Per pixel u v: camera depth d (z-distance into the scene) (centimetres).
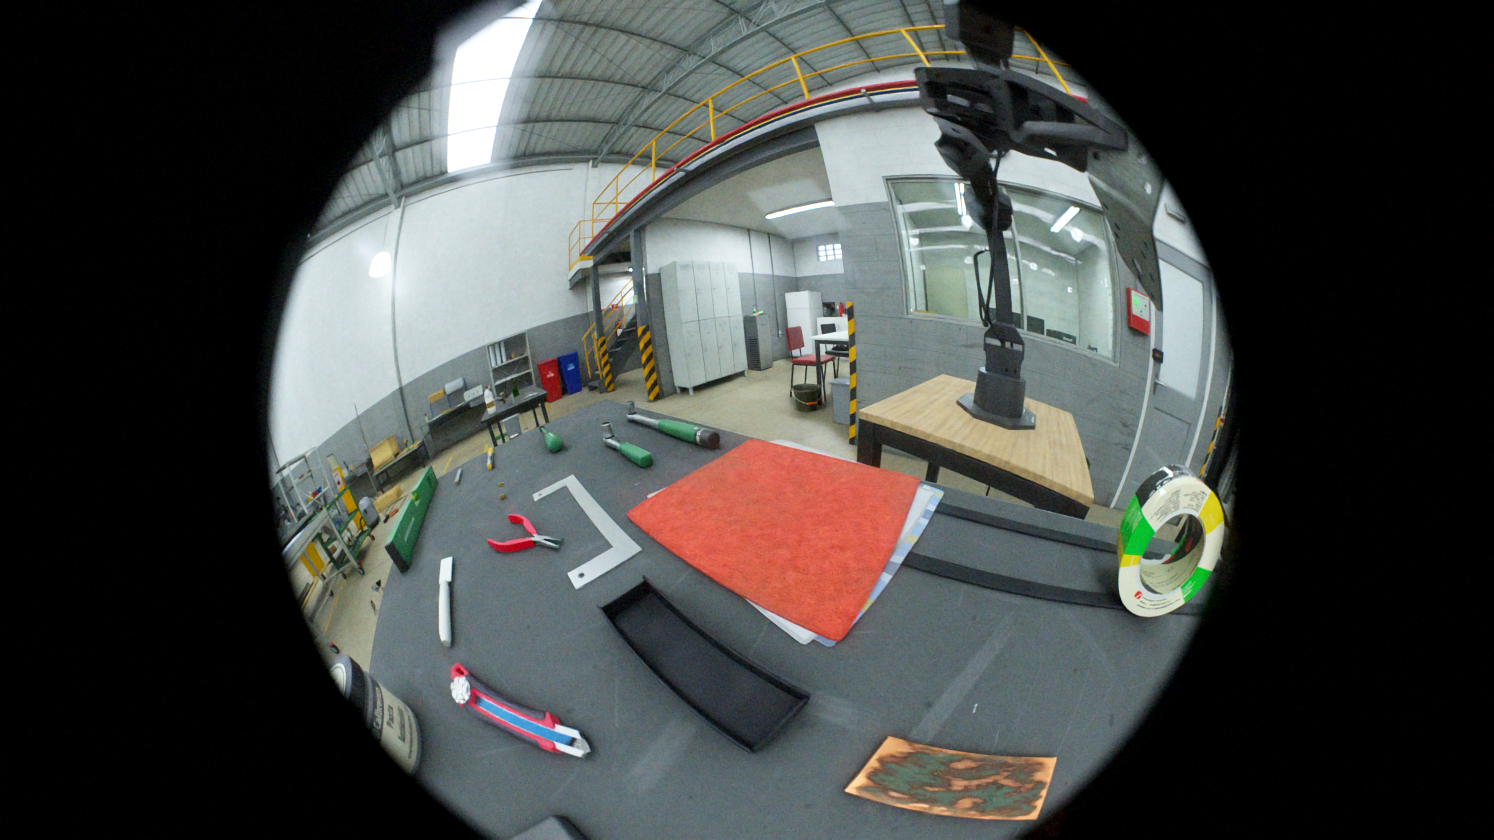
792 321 588.9
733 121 422.3
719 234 420.0
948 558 18.1
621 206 559.3
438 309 269.5
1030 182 47.5
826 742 7.5
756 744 7.8
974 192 20.7
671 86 188.9
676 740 7.9
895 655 12.0
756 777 5.7
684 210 321.9
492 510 28.4
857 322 186.7
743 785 5.2
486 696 5.1
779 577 19.5
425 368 278.9
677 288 350.7
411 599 8.3
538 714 6.2
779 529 24.5
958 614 13.0
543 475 38.2
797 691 9.9
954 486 154.2
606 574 20.7
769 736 7.6
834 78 216.3
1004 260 30.3
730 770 6.2
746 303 508.0
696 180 218.7
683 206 305.3
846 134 111.9
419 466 276.6
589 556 22.6
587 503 30.5
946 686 8.4
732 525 25.6
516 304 445.9
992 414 41.8
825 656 13.3
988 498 23.1
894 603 15.9
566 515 28.5
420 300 214.4
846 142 116.8
